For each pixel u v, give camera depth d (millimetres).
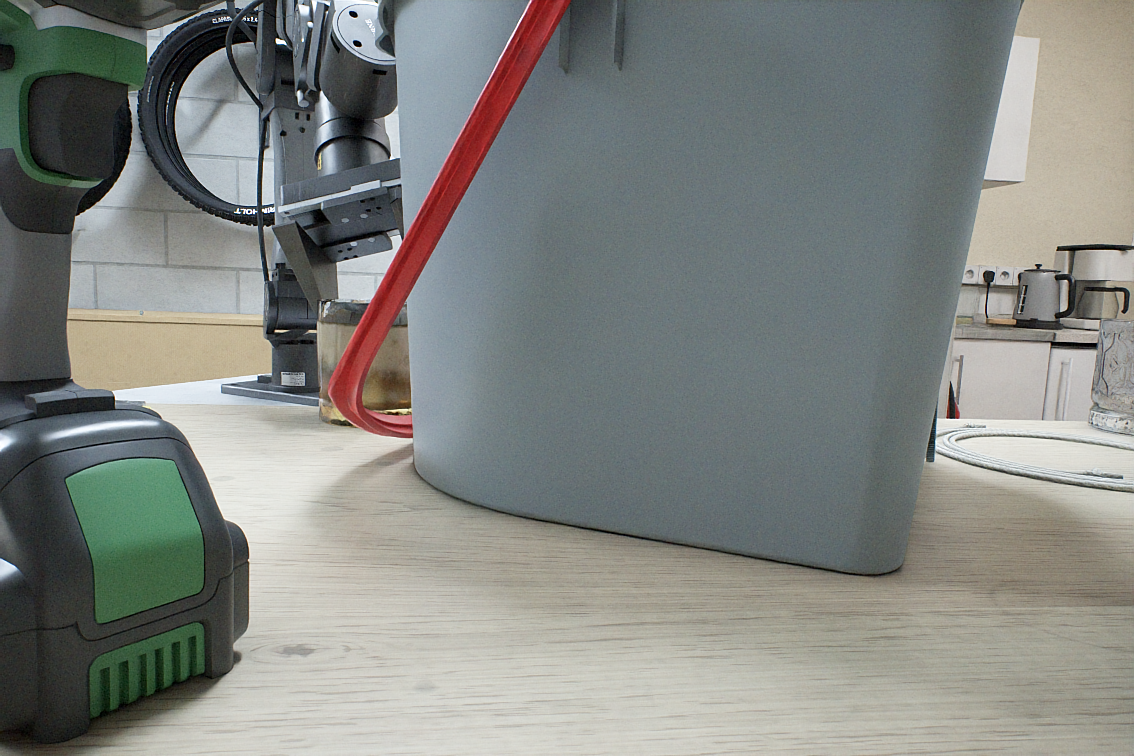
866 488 307
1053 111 3244
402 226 592
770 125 303
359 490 408
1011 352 2714
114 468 201
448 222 354
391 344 566
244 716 199
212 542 212
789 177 302
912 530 378
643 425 340
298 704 205
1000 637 263
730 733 200
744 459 325
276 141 882
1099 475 494
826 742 198
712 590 294
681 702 214
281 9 795
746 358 319
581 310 344
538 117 340
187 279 2913
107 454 202
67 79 191
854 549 312
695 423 331
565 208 341
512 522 365
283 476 429
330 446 507
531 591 286
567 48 329
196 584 209
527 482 367
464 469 389
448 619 260
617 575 305
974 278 3238
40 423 202
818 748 195
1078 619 281
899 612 280
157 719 196
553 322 350
